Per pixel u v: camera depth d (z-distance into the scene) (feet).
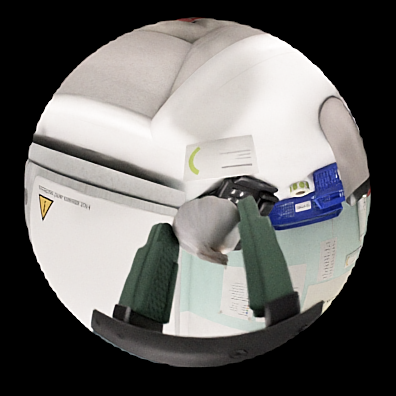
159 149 0.717
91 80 0.464
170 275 0.295
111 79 0.560
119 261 0.605
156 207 0.834
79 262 0.463
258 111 0.457
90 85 0.464
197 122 0.545
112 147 0.683
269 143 0.616
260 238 0.201
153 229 0.334
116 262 0.593
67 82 0.309
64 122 0.420
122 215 0.681
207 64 0.331
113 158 0.782
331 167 0.633
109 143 0.649
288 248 1.653
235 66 0.299
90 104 0.422
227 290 2.172
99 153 0.723
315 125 0.430
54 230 0.410
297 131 0.502
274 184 1.015
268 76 0.304
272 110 0.437
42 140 0.441
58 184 0.476
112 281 0.544
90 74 0.449
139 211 0.745
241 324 1.653
